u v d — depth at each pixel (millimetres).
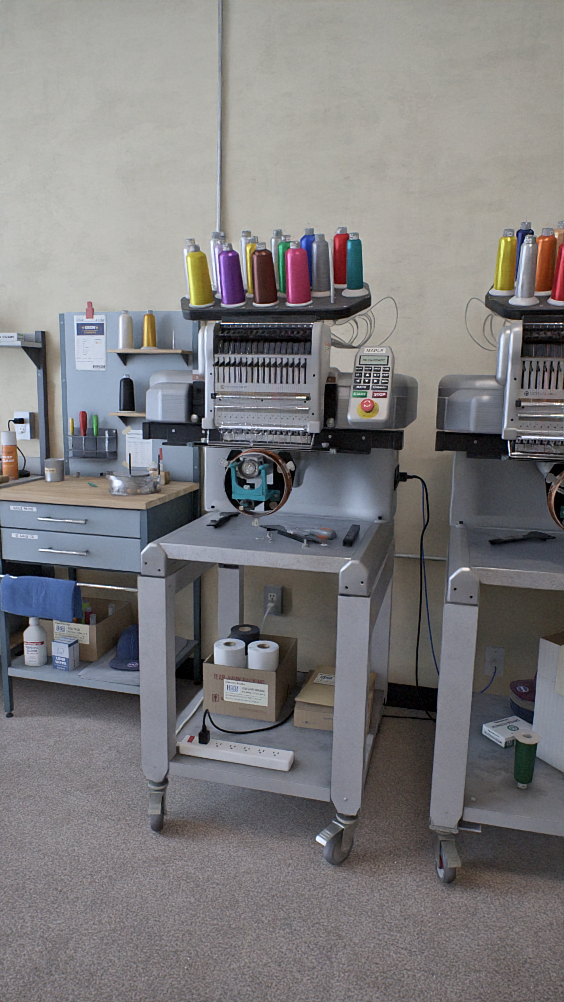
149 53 2487
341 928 1566
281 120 2409
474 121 2253
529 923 1586
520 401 1454
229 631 2461
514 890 1693
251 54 2397
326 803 2042
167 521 2463
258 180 2465
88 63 2551
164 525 2439
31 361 2822
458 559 1692
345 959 1479
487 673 2536
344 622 1671
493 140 2248
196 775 1858
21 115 2653
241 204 2495
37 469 2876
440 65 2250
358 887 1697
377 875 1741
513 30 2178
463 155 2279
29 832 1879
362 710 1698
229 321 1629
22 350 2825
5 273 2785
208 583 2786
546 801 1719
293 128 2403
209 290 1719
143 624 1816
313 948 1508
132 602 2892
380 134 2334
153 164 2553
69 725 2475
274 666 2151
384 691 2342
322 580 2660
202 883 1701
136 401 2684
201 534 1891
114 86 2540
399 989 1405
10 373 2857
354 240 1646
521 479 2032
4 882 1687
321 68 2346
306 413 1579
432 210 2333
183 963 1461
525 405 1455
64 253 2705
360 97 2330
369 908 1628
